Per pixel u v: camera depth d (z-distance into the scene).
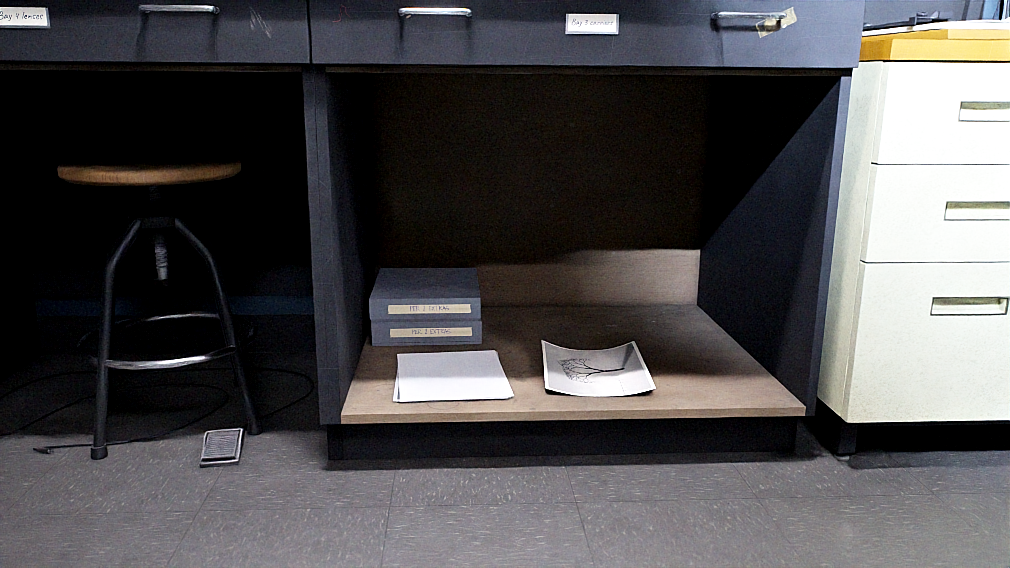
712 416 1.426
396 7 1.209
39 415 1.661
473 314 1.734
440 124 1.927
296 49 1.215
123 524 1.261
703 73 1.280
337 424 1.459
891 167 1.302
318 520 1.276
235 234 1.963
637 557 1.184
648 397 1.469
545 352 1.642
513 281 2.032
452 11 1.182
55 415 1.662
